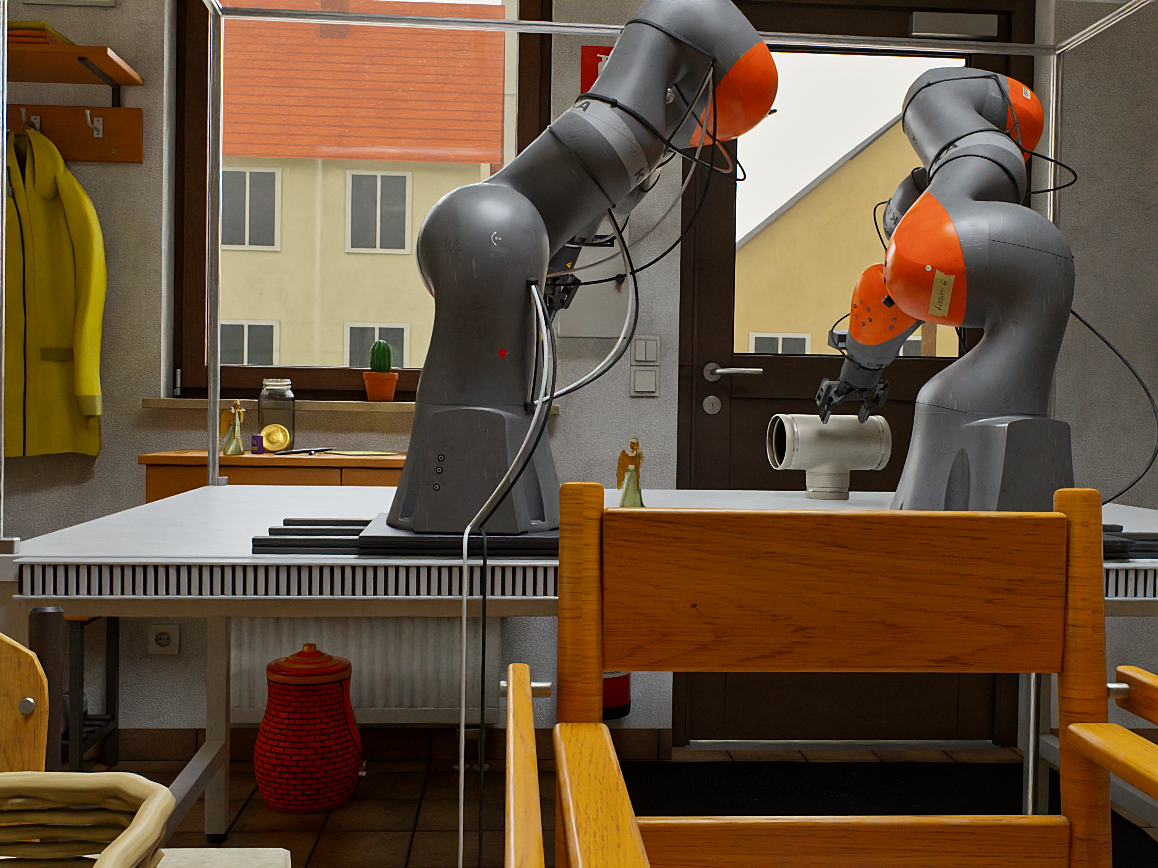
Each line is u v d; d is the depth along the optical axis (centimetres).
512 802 48.1
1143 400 312.4
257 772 263.7
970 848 72.5
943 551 73.5
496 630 291.5
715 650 72.8
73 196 281.7
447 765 298.5
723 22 150.2
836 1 316.4
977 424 147.6
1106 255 311.0
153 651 297.2
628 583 72.4
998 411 147.6
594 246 296.0
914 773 296.5
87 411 282.2
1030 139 181.1
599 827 53.3
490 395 141.7
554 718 304.8
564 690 71.5
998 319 150.2
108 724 288.9
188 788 212.8
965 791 283.1
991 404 147.7
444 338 141.5
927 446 152.3
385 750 301.6
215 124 243.8
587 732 68.8
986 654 73.8
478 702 291.3
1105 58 309.8
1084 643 73.4
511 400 142.7
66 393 286.3
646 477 304.9
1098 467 312.0
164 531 158.3
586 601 71.7
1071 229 310.2
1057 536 73.9
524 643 303.9
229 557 134.7
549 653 304.3
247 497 216.3
